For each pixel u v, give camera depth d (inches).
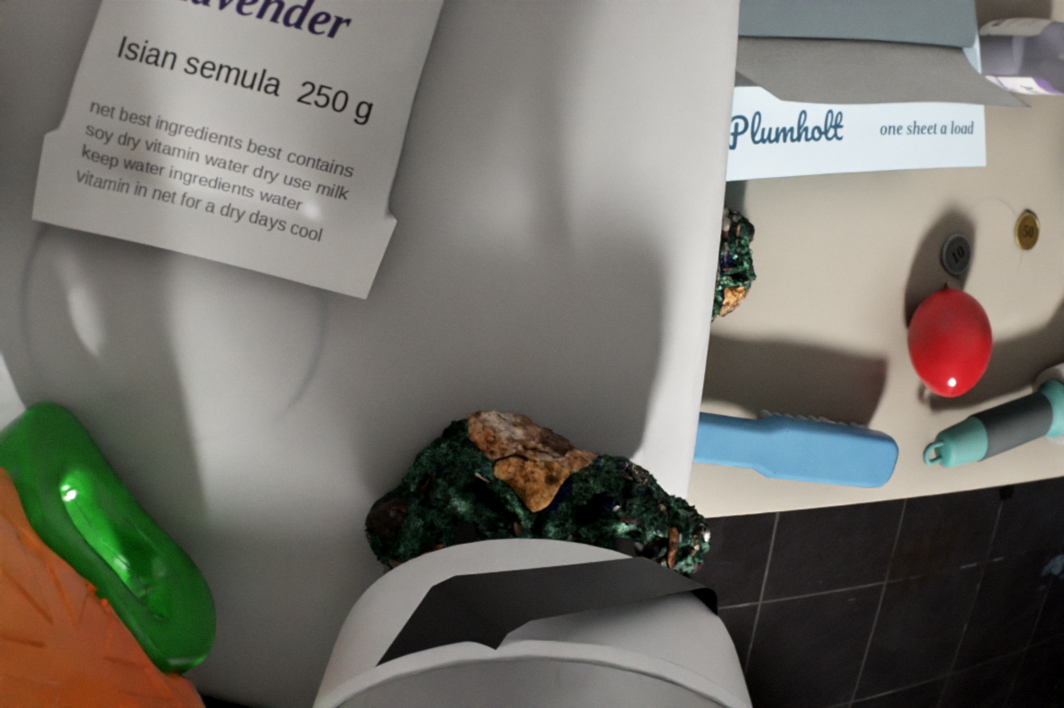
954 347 17.16
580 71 7.98
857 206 17.86
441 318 8.24
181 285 7.48
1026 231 19.42
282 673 8.74
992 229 19.15
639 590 5.25
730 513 18.94
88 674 5.05
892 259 18.47
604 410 8.97
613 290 8.65
